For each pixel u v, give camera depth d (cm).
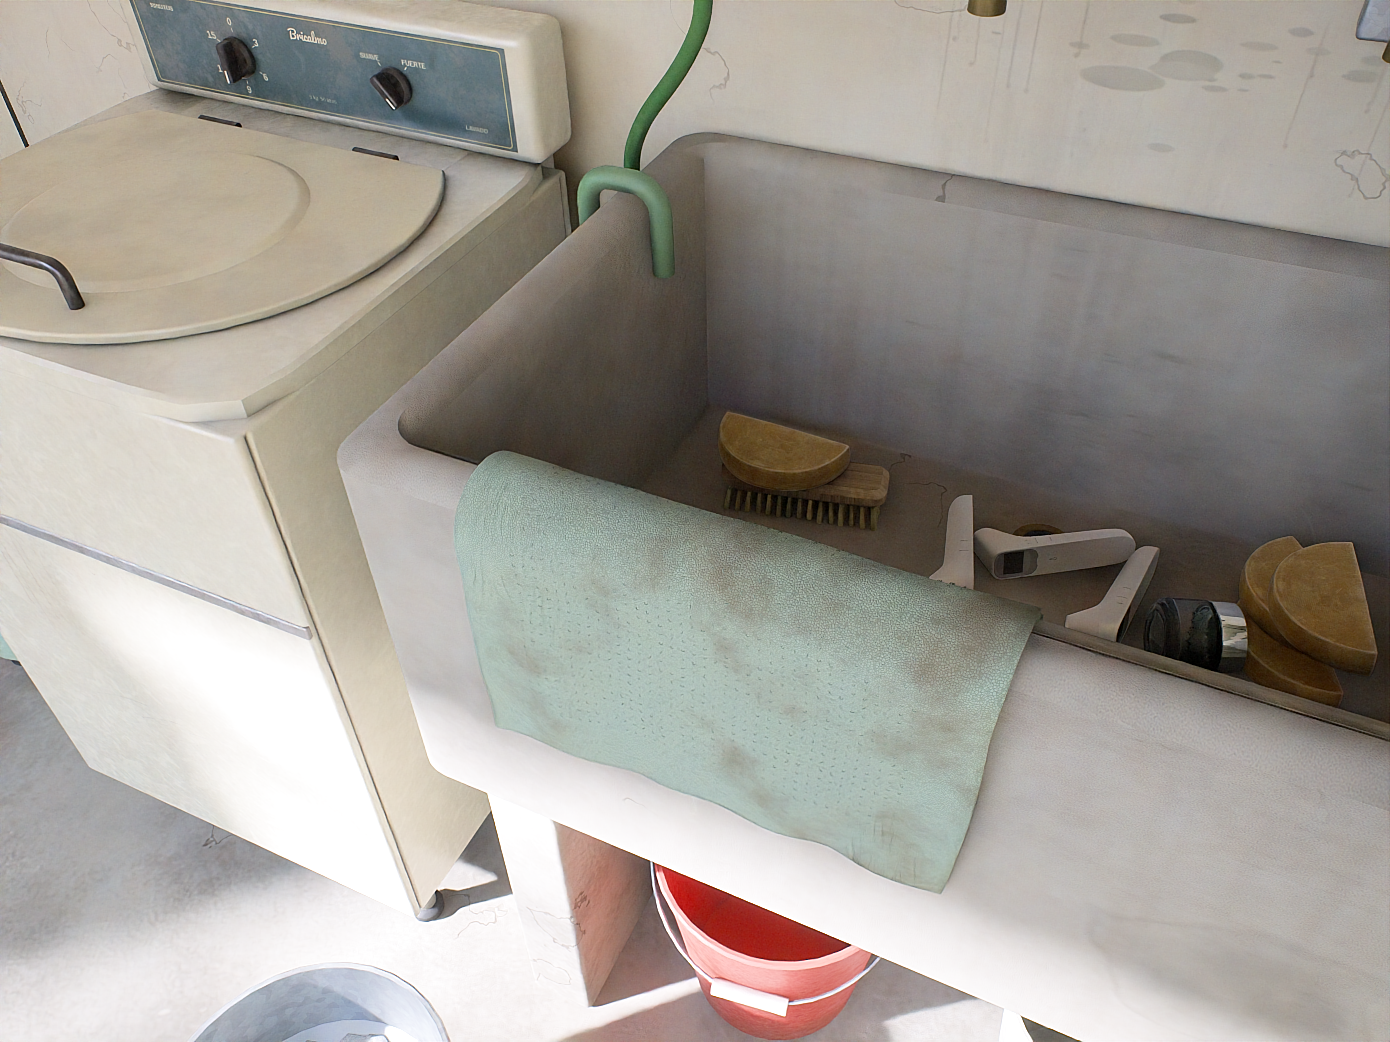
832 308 115.2
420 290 98.7
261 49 117.1
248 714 114.3
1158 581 108.0
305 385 88.7
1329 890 60.5
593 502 69.1
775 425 114.3
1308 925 63.0
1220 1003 71.0
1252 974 67.8
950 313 109.7
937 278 107.9
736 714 71.0
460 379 83.0
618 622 70.7
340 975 111.4
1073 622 100.3
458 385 82.7
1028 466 117.1
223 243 97.9
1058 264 101.9
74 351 88.9
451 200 106.7
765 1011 122.9
